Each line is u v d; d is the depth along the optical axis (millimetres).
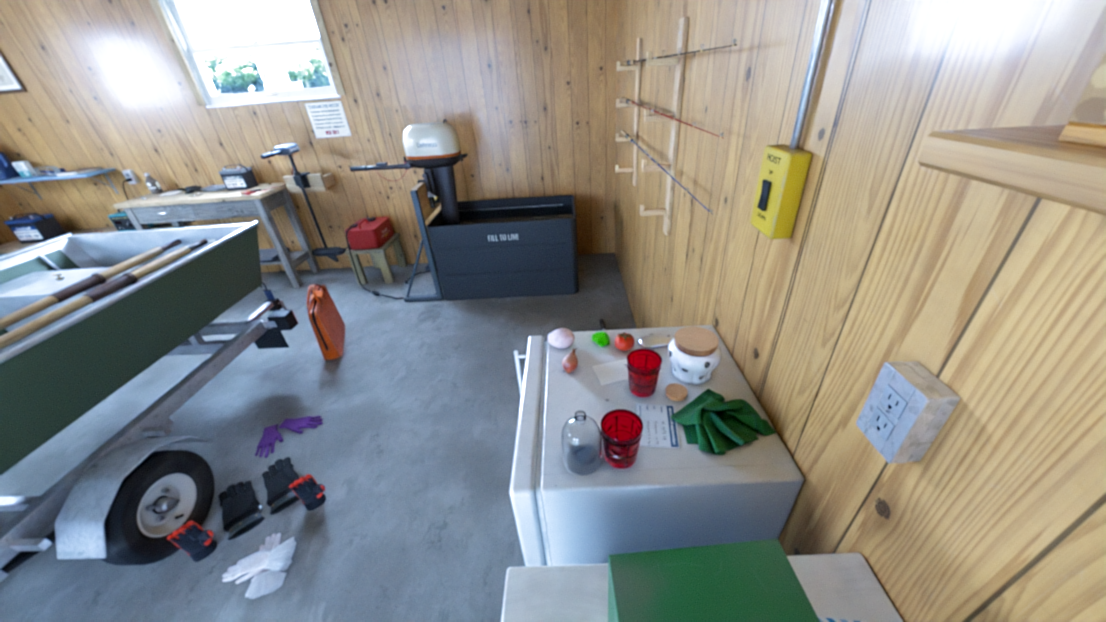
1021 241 370
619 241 3434
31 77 3040
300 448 1976
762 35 830
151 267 1909
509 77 3086
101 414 2270
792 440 798
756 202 807
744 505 793
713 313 1216
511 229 2903
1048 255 349
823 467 699
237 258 2143
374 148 3354
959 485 444
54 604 1402
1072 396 336
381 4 2835
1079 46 318
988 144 196
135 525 1381
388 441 1985
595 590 583
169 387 2452
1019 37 361
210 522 1654
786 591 408
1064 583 347
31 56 2966
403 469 1836
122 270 1935
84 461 1447
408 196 3572
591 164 3438
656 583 422
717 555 442
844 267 619
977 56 400
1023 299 371
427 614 1326
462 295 3194
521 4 2844
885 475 555
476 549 1504
